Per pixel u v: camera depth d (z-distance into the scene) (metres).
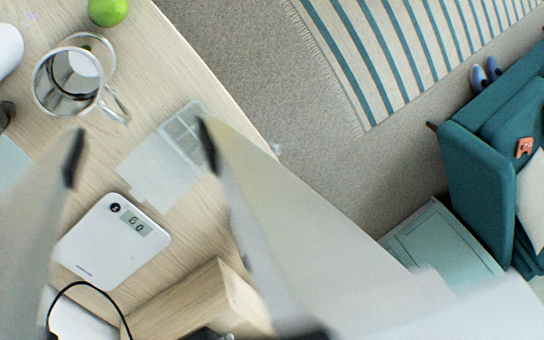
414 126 1.531
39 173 0.090
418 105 1.465
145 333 0.684
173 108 0.523
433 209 1.748
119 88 0.488
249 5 1.116
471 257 1.442
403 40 1.259
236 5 1.109
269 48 1.226
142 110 0.515
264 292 0.069
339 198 1.699
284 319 0.058
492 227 1.277
